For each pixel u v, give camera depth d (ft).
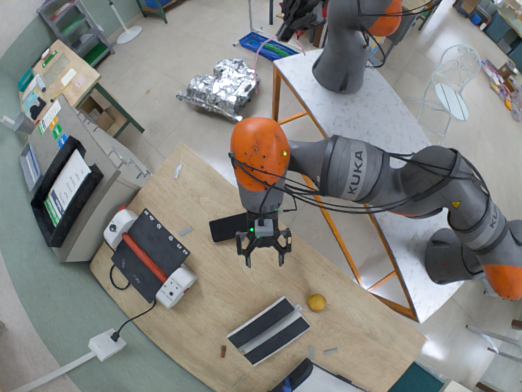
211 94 4.605
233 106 4.667
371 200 1.392
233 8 6.415
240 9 6.390
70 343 1.162
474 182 1.070
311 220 4.879
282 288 2.275
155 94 5.553
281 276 2.299
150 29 6.292
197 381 2.055
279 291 2.269
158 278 2.126
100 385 1.048
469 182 1.055
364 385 2.007
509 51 6.853
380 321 2.184
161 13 5.737
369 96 2.655
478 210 1.080
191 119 5.357
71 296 1.657
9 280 0.944
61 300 1.472
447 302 4.435
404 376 2.914
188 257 2.330
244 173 1.417
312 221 4.875
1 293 0.762
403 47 6.125
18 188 1.819
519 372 3.272
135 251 2.103
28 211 1.822
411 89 5.674
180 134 5.276
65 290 1.636
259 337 2.139
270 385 2.038
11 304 0.813
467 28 7.305
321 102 2.616
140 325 2.157
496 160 5.288
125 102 5.535
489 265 1.136
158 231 2.222
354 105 2.617
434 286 2.175
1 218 1.225
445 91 4.021
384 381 2.004
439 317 4.361
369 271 4.657
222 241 2.367
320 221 4.875
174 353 2.102
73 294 1.710
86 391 0.873
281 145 1.366
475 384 3.646
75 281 1.901
